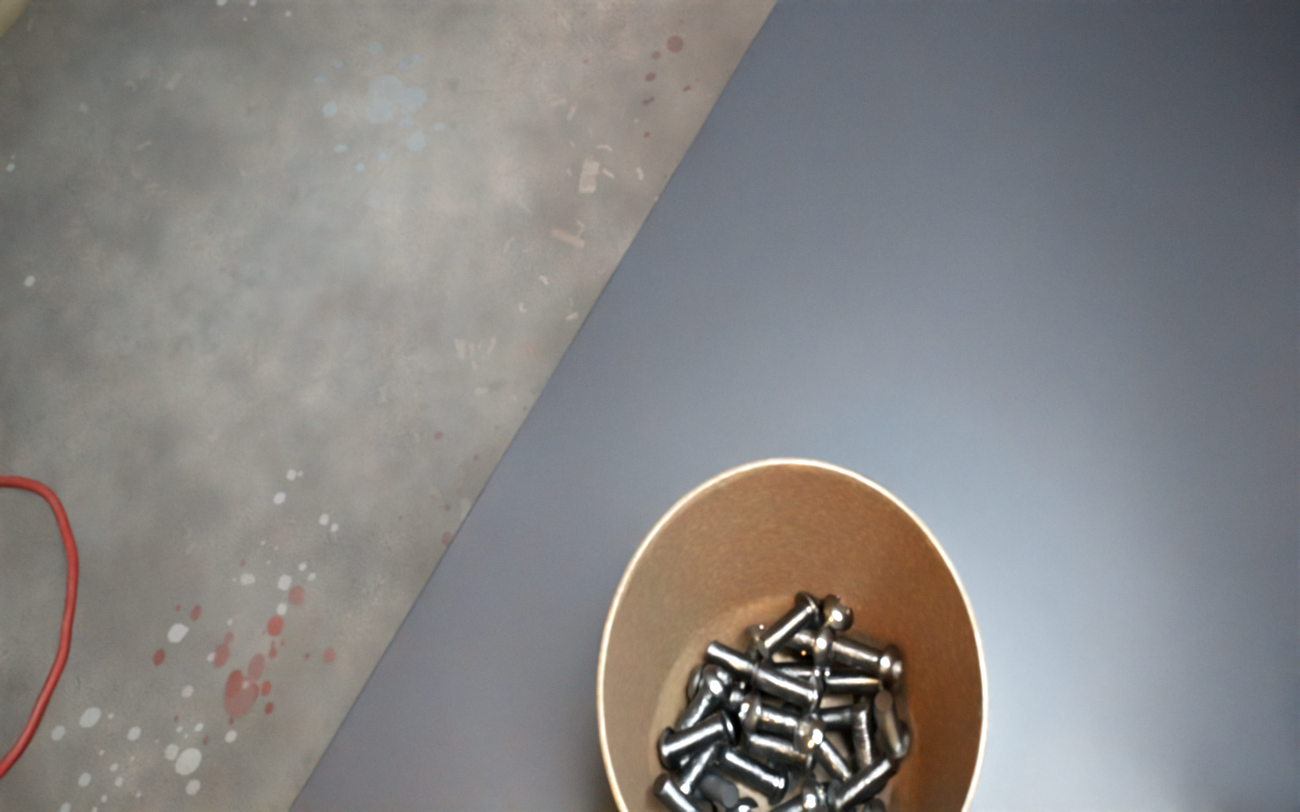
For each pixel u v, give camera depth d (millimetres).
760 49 907
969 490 784
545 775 722
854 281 838
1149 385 809
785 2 922
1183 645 747
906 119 884
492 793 718
